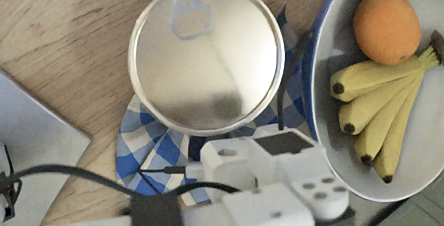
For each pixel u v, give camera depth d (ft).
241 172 0.651
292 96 1.177
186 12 0.711
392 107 1.083
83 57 0.997
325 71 1.127
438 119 1.155
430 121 1.176
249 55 0.765
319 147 0.552
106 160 1.092
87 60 1.002
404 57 0.986
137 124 1.004
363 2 0.990
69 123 1.014
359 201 5.228
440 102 1.158
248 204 0.445
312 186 0.489
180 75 0.742
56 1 0.932
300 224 0.404
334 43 1.143
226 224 0.428
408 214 4.844
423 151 1.145
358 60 1.182
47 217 1.091
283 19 1.089
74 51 0.985
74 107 1.027
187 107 0.763
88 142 1.024
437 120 1.157
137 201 0.446
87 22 0.973
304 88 0.874
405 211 4.919
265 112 1.146
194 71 0.747
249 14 0.743
